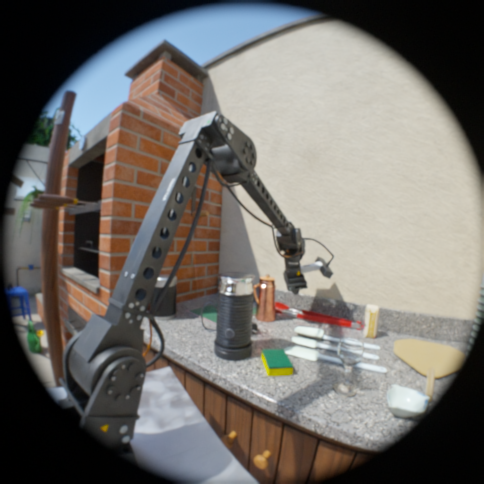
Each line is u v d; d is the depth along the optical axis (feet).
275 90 3.265
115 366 0.645
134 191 2.535
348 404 1.192
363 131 2.558
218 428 1.629
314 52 2.876
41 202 2.597
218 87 3.972
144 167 2.616
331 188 2.804
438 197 2.118
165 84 3.474
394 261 2.386
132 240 2.559
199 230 3.466
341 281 2.731
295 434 1.251
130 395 0.689
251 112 3.529
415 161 2.240
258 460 1.268
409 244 2.297
